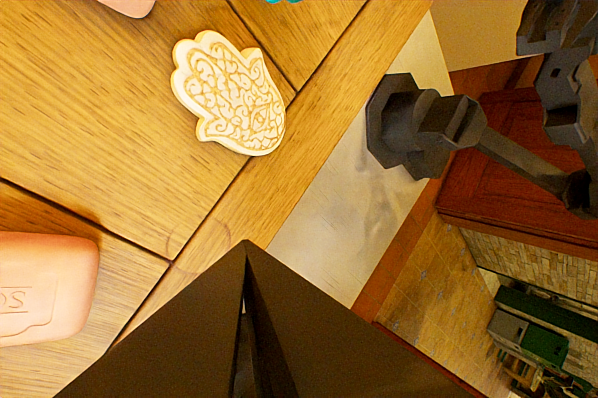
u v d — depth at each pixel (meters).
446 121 0.508
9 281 0.137
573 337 2.827
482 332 3.309
